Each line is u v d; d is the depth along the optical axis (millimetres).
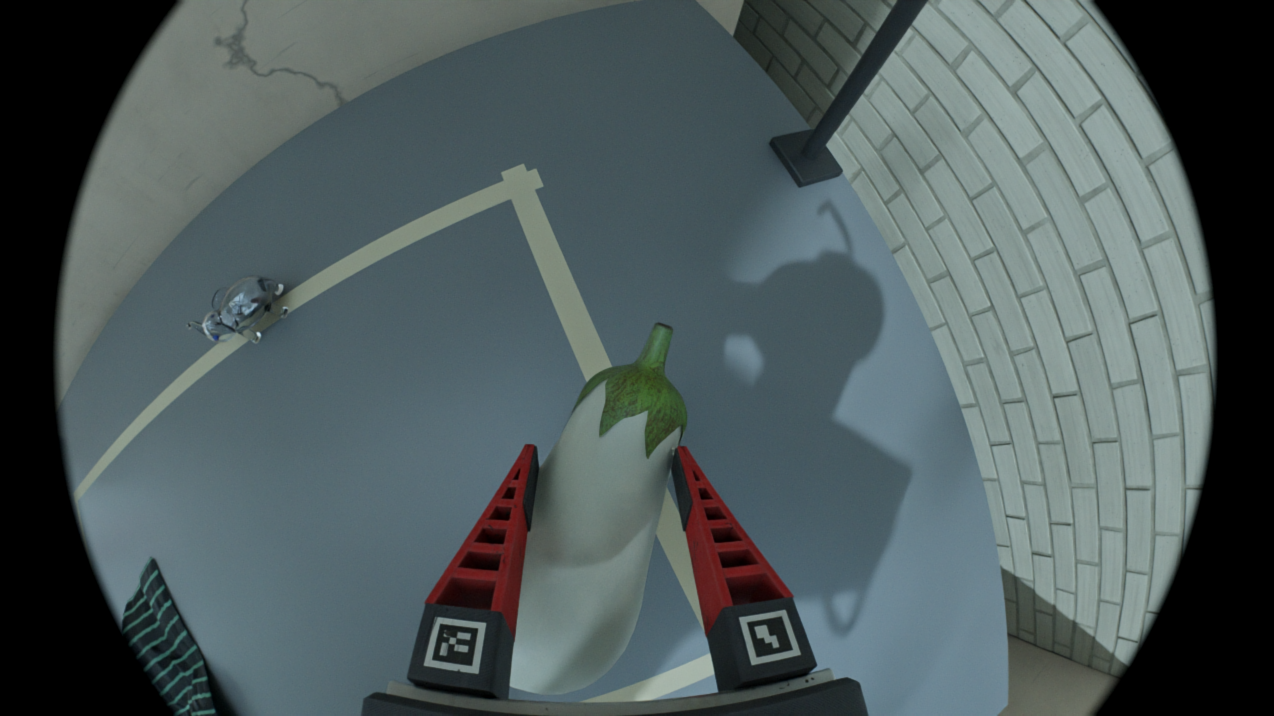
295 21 233
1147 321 267
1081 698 278
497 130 336
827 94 800
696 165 338
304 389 282
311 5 229
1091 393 414
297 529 259
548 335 303
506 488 128
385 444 280
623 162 335
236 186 315
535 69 354
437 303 303
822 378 309
